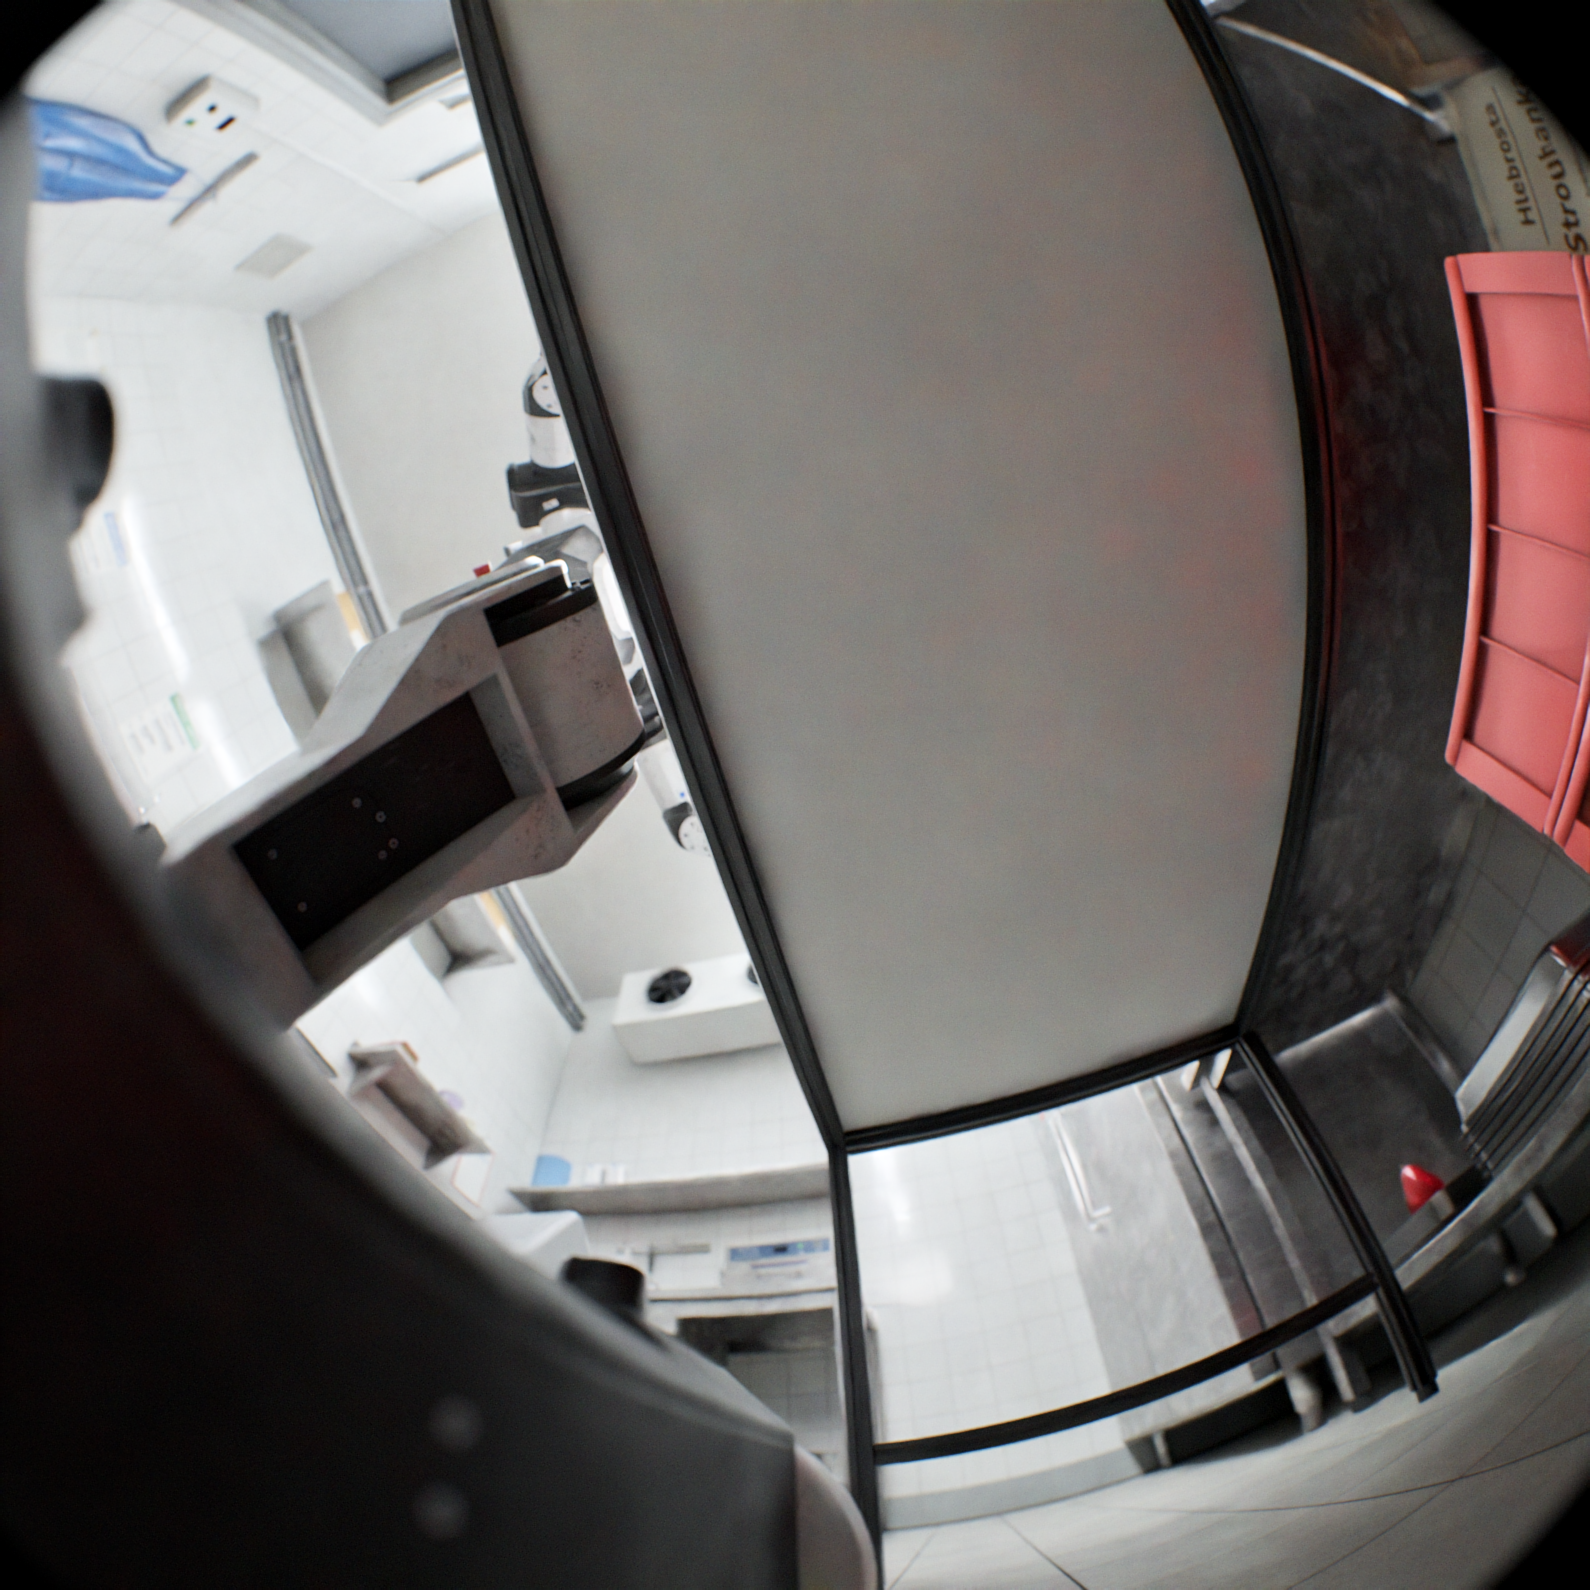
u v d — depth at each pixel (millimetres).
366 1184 65
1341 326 426
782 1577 118
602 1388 93
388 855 332
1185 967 759
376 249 1692
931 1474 1360
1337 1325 537
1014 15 217
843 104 296
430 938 2698
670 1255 2404
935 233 362
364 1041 2083
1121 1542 340
